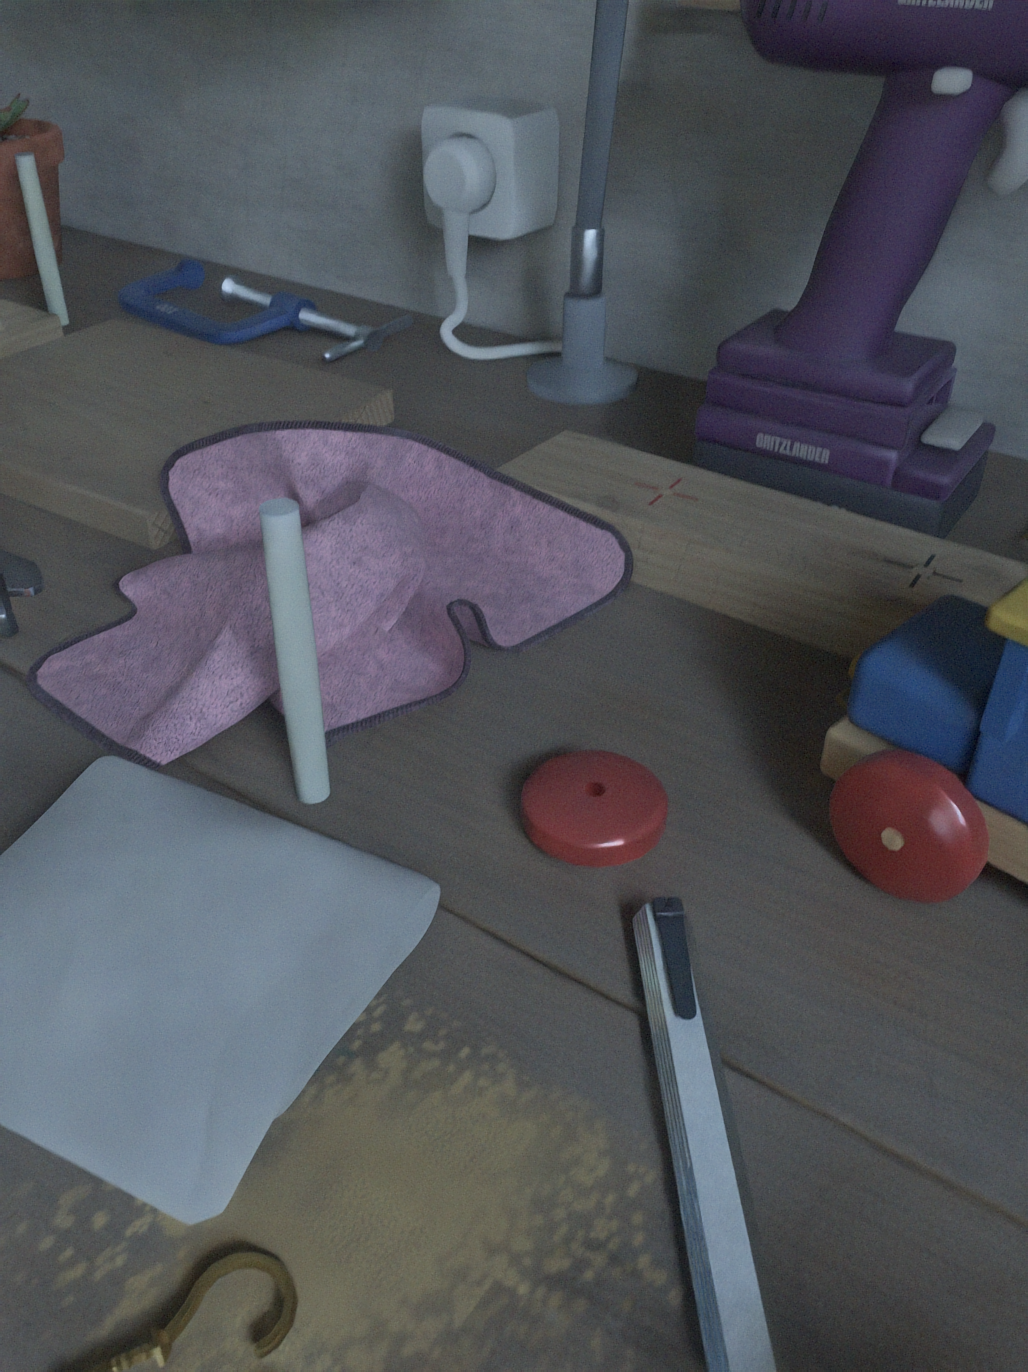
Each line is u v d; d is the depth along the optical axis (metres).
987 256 0.550
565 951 0.317
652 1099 0.278
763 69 0.570
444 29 0.662
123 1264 0.245
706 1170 0.254
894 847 0.320
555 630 0.443
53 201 0.816
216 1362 0.229
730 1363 0.222
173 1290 0.241
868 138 0.446
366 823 0.358
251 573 0.397
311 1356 0.230
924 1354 0.231
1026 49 0.392
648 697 0.413
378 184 0.741
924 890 0.320
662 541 0.460
